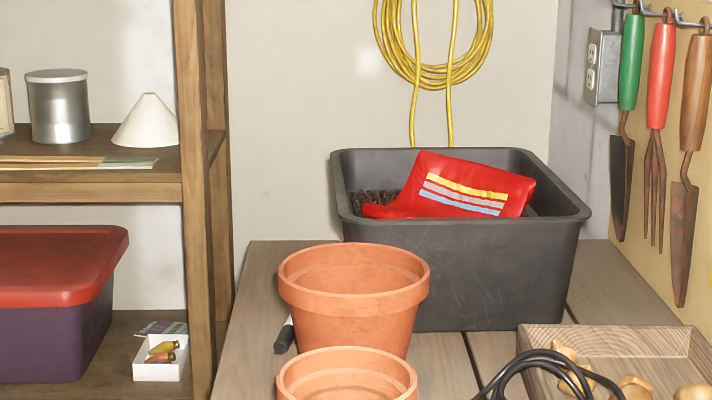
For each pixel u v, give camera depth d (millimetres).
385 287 1013
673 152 1178
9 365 1671
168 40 1850
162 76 1871
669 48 1144
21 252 1793
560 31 1838
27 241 1855
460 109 1906
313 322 912
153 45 1853
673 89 1178
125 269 1989
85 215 1952
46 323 1641
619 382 951
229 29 1847
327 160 1930
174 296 2010
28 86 1703
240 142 1914
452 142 1776
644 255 1288
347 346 844
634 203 1330
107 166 1543
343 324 900
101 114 1890
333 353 842
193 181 1523
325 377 839
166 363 1704
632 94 1283
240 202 1952
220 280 1931
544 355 951
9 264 1731
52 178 1517
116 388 1673
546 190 1244
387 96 1894
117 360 1779
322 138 1916
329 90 1887
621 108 1295
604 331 1039
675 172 1172
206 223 1548
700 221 1093
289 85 1882
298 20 1845
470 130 1919
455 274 1094
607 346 1045
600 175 1567
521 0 1845
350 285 1024
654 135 1182
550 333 1041
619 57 1421
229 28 1846
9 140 1739
